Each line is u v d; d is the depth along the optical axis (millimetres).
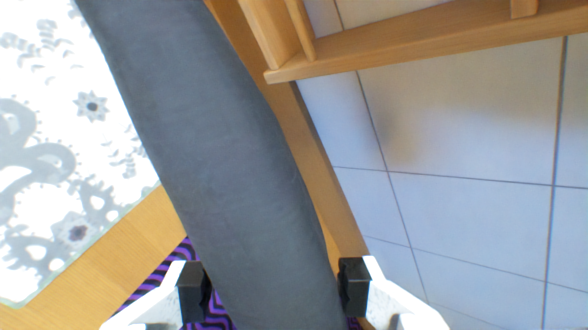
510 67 215
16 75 211
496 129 250
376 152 345
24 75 214
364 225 462
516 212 293
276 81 260
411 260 453
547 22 136
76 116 238
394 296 102
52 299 235
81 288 249
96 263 256
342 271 122
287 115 372
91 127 246
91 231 251
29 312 225
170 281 109
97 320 259
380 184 378
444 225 362
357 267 118
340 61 210
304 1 270
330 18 267
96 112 248
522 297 369
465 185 306
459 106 255
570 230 273
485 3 176
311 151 394
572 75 198
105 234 260
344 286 117
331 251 530
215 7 320
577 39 185
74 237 242
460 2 196
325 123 360
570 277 309
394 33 201
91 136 246
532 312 378
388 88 281
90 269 253
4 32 205
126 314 93
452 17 180
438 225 368
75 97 237
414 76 259
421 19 201
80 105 240
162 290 105
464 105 252
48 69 224
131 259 277
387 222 423
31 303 225
